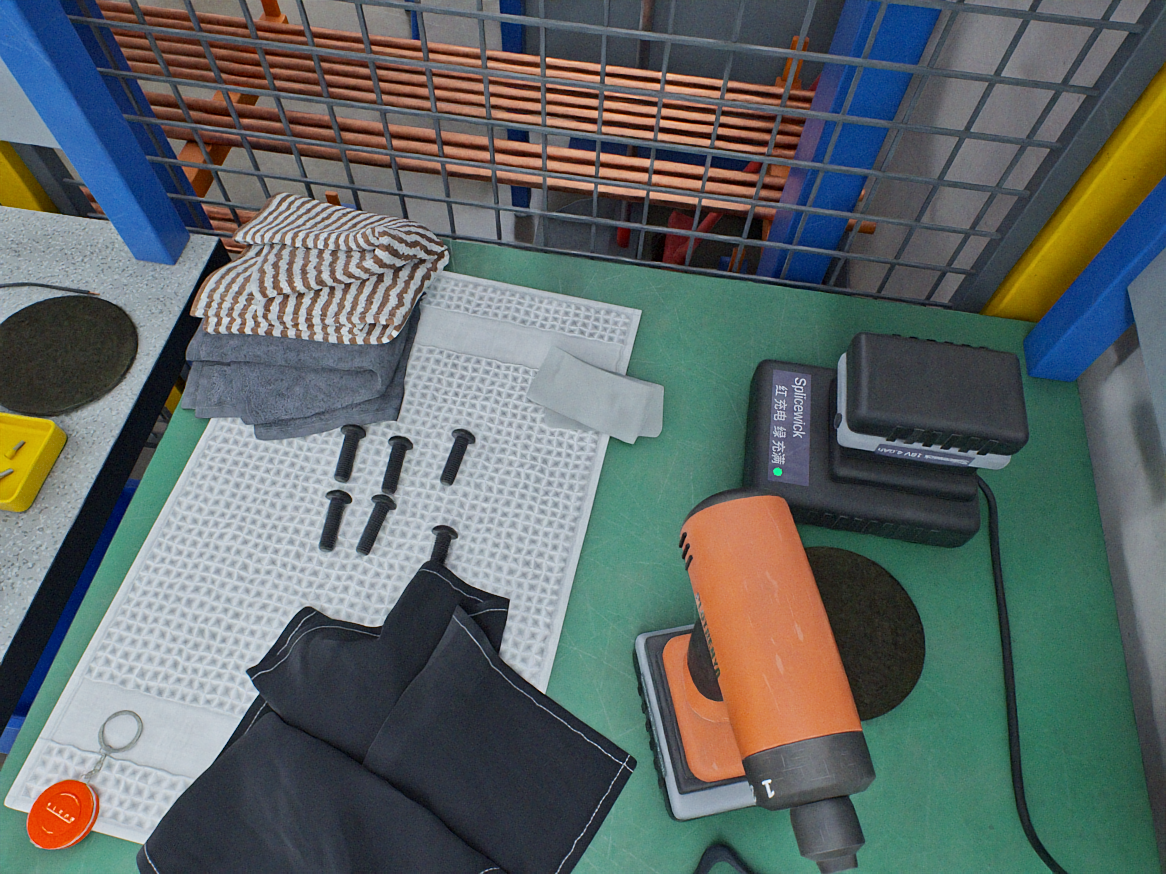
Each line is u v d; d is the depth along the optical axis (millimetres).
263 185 825
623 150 1758
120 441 664
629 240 1709
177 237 742
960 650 568
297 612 552
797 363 634
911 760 531
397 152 754
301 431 630
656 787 519
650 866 497
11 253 749
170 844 477
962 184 682
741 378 677
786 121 1201
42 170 842
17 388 666
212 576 577
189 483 613
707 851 493
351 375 636
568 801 512
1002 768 530
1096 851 507
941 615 580
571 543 597
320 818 468
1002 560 603
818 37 1429
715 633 358
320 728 509
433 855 476
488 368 672
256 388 629
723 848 493
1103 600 589
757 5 1397
